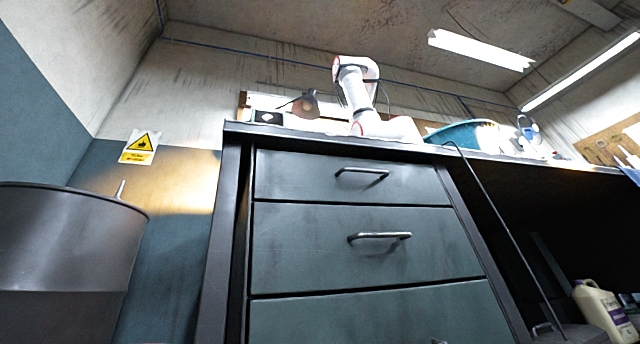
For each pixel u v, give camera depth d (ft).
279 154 1.535
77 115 3.993
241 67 7.245
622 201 3.317
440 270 1.298
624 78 7.473
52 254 1.904
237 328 1.095
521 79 11.006
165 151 4.775
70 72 3.694
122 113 5.081
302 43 9.029
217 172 4.781
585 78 8.601
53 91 3.385
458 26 8.566
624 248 3.216
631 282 3.073
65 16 3.416
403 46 9.287
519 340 1.154
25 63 2.850
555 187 2.839
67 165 3.869
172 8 7.647
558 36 8.942
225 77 6.746
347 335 0.994
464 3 7.811
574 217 3.896
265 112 2.035
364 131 2.493
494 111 10.103
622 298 5.315
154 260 3.546
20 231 1.855
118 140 4.653
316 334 0.970
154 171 4.447
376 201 1.494
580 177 2.568
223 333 0.904
